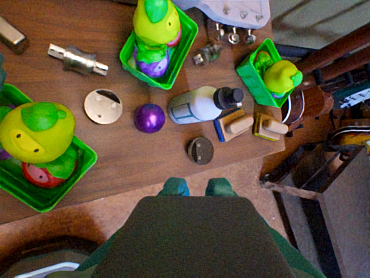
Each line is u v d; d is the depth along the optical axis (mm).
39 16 257
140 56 264
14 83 242
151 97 324
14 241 840
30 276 653
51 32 263
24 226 858
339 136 1700
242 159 412
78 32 278
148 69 270
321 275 75
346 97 1530
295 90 861
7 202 235
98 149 284
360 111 2203
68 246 806
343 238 1235
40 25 257
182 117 305
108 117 268
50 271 678
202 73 374
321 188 1190
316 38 1030
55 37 264
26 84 248
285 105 850
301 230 1496
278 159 1654
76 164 233
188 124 355
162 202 55
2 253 821
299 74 327
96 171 281
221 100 241
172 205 53
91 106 259
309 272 76
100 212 1001
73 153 227
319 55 610
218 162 383
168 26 237
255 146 431
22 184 218
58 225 916
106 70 277
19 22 247
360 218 1349
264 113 449
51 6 264
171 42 297
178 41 308
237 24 369
